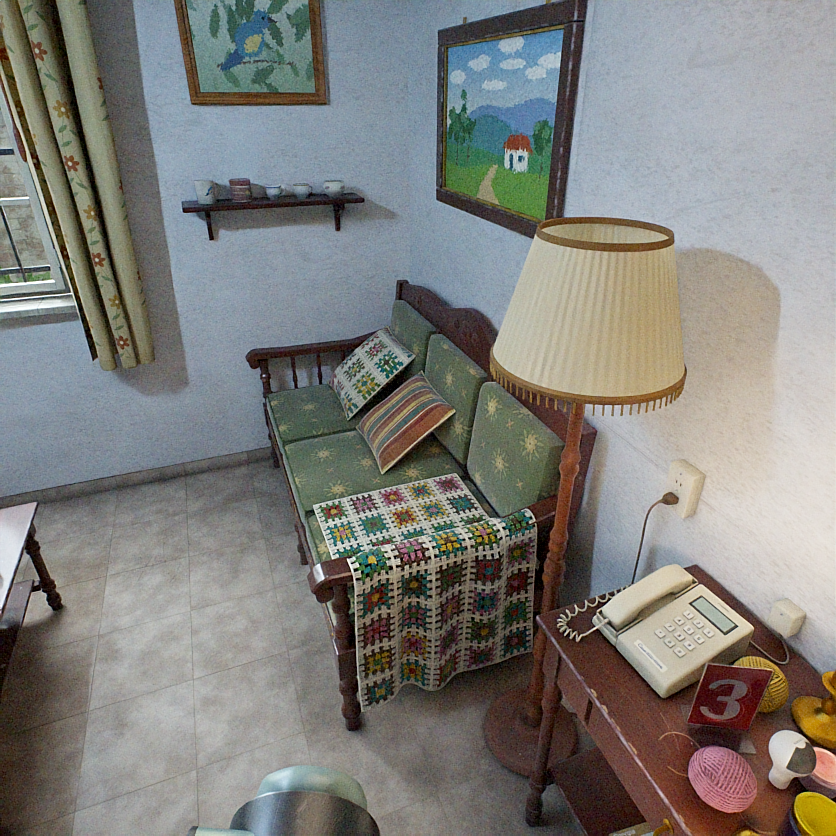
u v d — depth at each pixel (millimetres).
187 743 1692
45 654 1958
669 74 1165
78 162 1970
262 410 2883
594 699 1017
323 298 2738
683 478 1271
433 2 2095
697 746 943
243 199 2296
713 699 938
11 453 2539
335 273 2705
